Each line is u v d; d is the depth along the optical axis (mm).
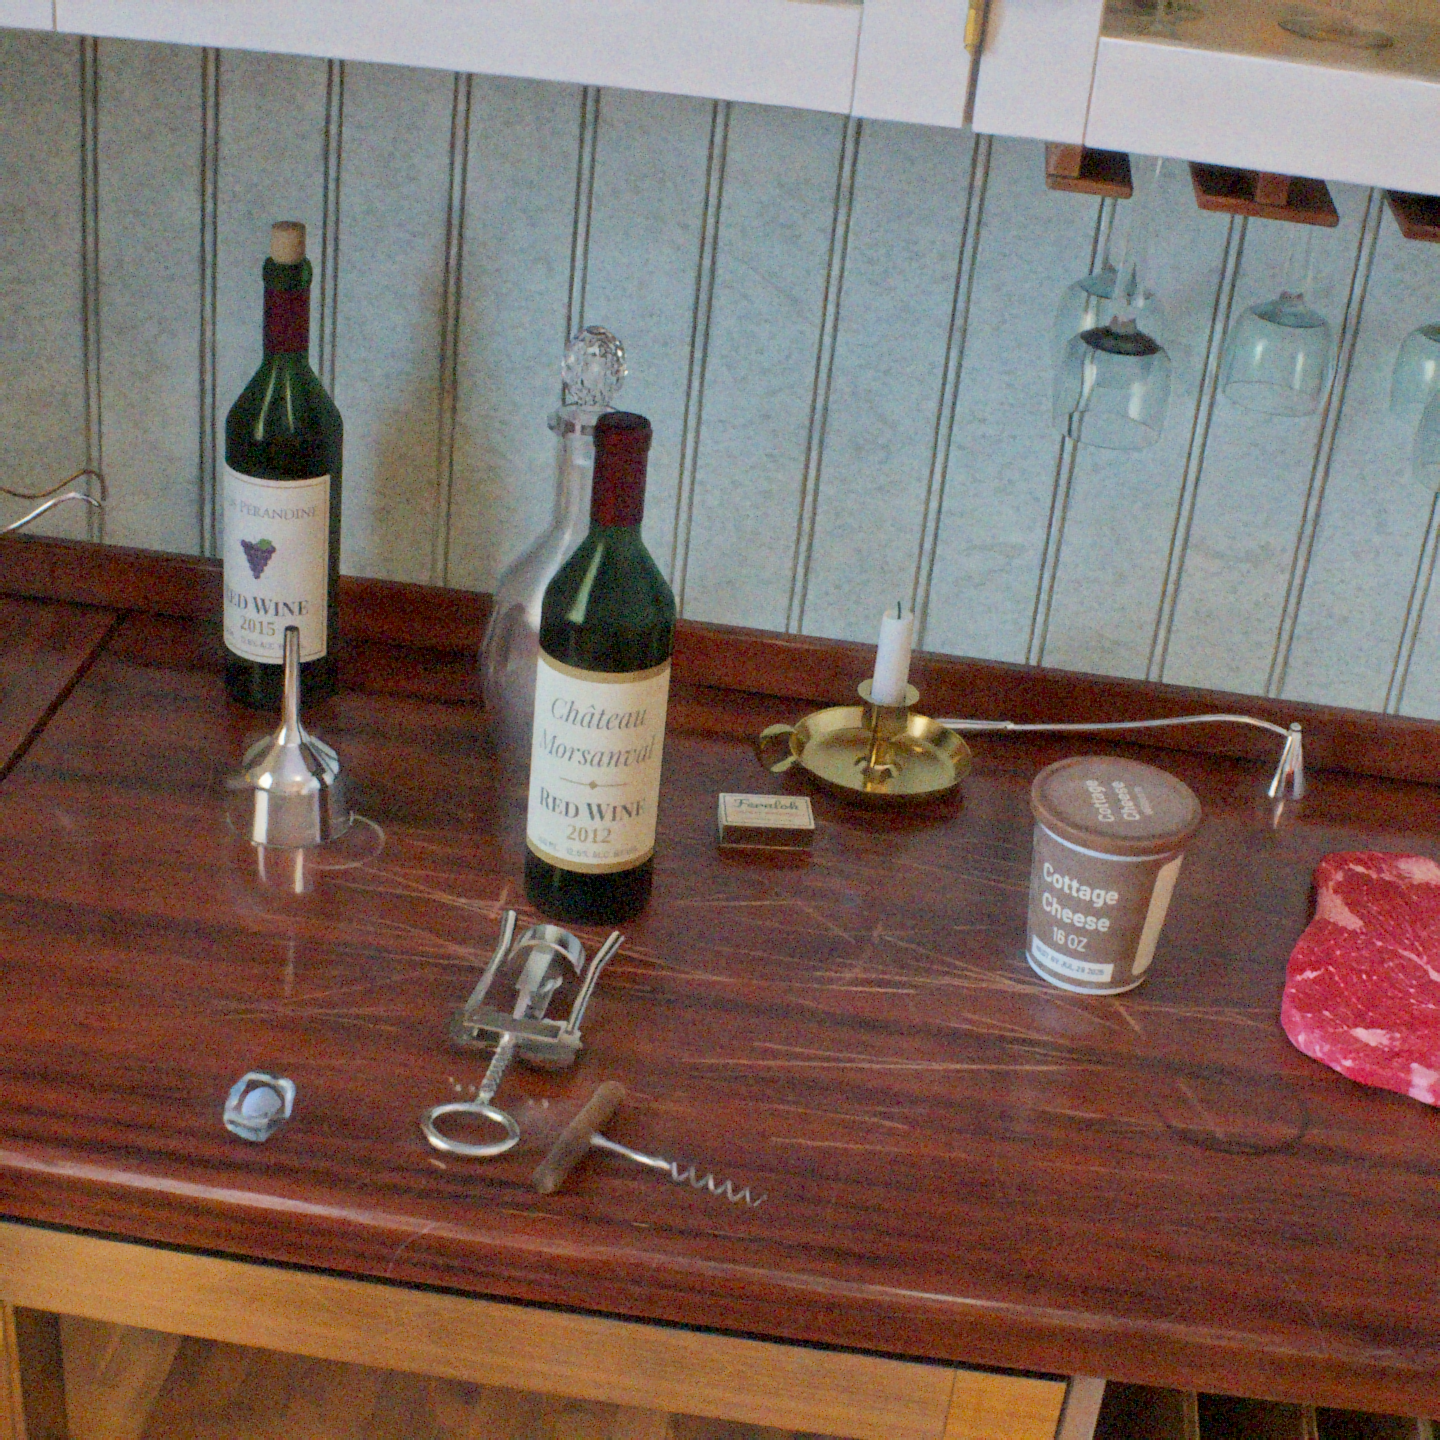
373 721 1615
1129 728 1646
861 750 1639
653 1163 1221
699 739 1635
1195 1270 1200
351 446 1664
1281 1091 1341
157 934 1373
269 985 1341
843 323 1586
